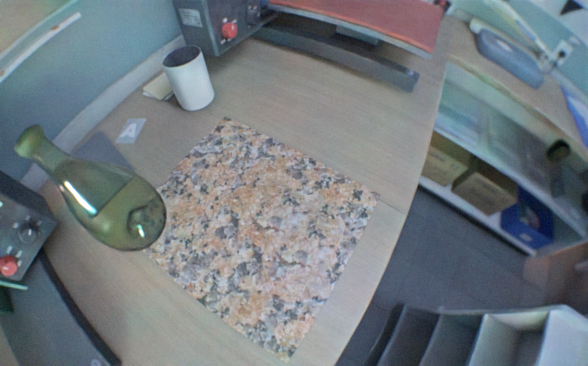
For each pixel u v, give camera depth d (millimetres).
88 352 213
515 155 816
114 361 223
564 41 464
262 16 535
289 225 331
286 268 303
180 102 428
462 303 979
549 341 252
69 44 302
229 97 460
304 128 415
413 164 378
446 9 637
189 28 375
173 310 276
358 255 309
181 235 325
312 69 503
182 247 316
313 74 493
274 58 527
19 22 185
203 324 268
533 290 946
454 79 1028
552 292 912
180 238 322
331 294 286
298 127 417
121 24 375
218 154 390
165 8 441
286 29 531
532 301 915
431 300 1005
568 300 854
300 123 421
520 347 419
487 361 429
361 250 312
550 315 279
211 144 401
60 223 332
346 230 325
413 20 390
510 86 526
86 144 411
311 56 530
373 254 309
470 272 1054
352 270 300
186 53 392
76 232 324
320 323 269
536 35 560
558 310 264
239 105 447
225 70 508
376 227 327
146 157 394
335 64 514
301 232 326
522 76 540
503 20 584
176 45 525
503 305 939
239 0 363
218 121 428
